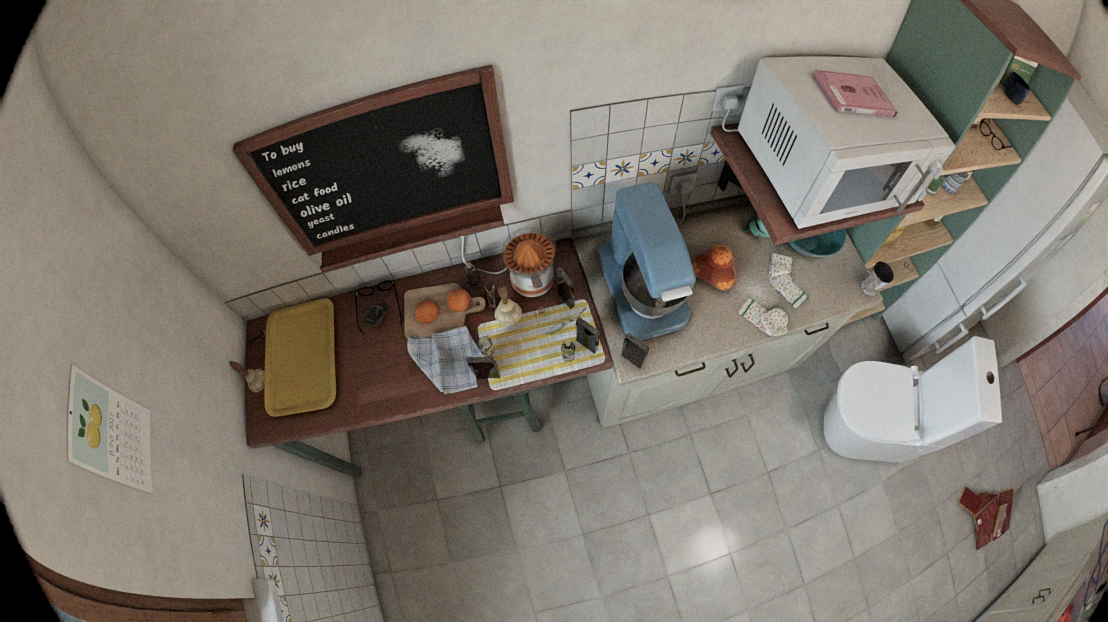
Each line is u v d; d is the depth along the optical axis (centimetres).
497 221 132.0
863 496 201.6
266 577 109.6
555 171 132.8
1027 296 198.5
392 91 93.1
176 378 100.2
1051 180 111.2
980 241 160.2
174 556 74.2
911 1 96.0
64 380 54.6
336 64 83.6
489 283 154.1
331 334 143.6
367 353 143.0
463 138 111.5
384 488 207.5
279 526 129.6
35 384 43.6
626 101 115.9
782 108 103.9
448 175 120.9
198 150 85.8
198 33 62.7
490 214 134.4
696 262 149.7
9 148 31.4
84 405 59.8
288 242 123.8
